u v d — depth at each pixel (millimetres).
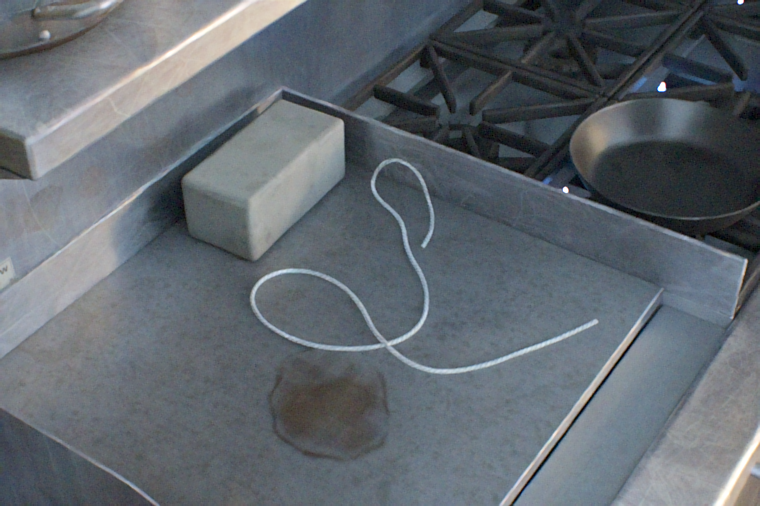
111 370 1264
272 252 1408
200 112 1426
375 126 1481
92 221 1334
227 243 1395
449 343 1289
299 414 1212
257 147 1419
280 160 1399
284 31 1511
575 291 1350
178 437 1192
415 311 1328
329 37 1603
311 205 1462
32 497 1053
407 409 1217
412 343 1290
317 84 1620
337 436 1190
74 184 1287
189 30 892
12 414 978
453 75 2036
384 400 1226
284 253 1407
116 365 1269
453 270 1380
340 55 1642
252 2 933
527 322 1313
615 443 1212
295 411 1216
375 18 1685
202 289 1360
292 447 1180
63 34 858
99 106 830
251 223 1356
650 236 1326
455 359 1270
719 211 1439
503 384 1242
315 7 1549
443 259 1395
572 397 1227
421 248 1410
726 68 1945
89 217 1327
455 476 1150
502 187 1414
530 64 1742
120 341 1297
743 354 1281
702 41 2011
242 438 1190
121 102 847
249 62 1472
